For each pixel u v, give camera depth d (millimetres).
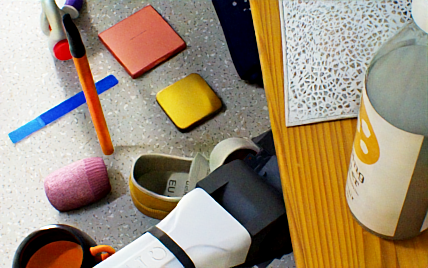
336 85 680
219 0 1270
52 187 1104
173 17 1310
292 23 734
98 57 1275
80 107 1229
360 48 678
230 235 659
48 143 1199
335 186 660
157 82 1246
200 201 678
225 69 1253
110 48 1267
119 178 1164
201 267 647
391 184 561
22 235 1125
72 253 1095
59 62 1273
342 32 692
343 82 676
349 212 648
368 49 681
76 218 1134
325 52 688
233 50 1236
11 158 1188
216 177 697
